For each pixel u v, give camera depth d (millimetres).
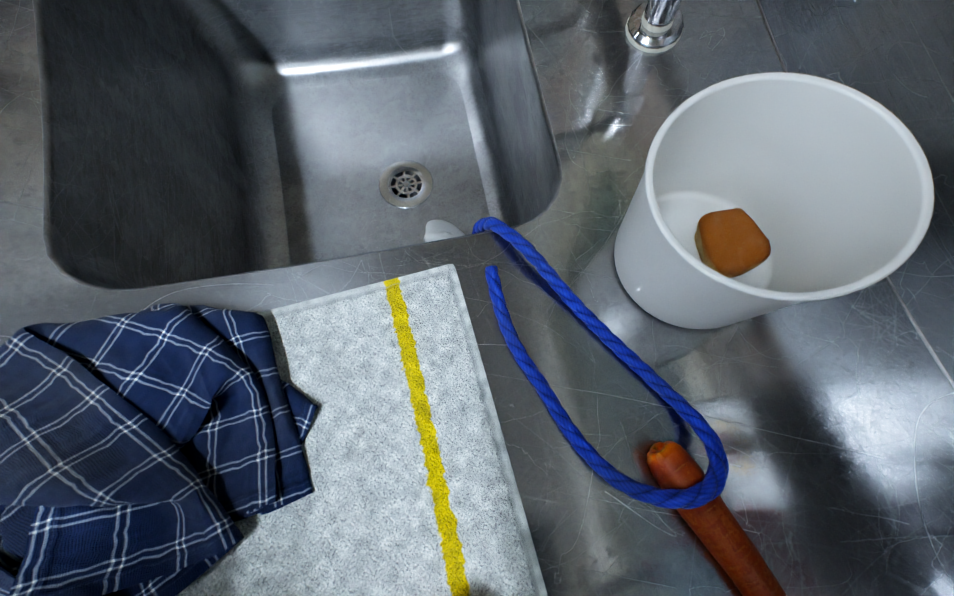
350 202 623
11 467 253
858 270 238
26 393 276
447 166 643
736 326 315
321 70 678
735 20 393
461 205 625
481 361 301
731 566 254
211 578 265
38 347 281
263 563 266
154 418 275
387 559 266
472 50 674
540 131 390
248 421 278
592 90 374
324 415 290
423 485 278
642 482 284
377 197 627
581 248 332
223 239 519
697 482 258
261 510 269
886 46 306
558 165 355
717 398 300
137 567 256
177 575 258
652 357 307
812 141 274
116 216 385
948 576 275
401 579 263
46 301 315
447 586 263
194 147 513
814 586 271
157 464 258
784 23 375
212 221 507
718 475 252
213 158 544
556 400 289
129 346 284
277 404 282
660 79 377
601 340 306
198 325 288
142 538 262
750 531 277
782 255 315
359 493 276
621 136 361
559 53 385
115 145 406
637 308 318
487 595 261
